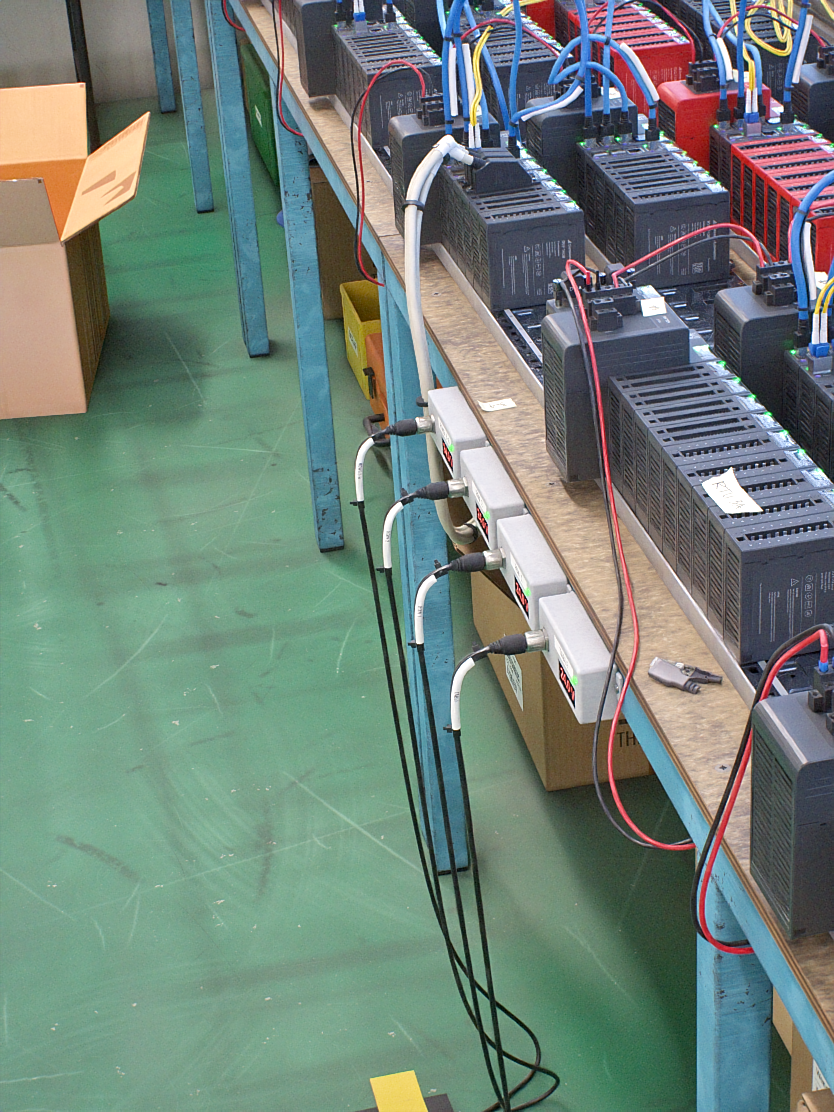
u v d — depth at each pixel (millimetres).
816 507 1401
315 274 3073
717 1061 1383
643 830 2610
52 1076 2289
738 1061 1386
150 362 3994
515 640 1543
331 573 3232
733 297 1650
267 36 2939
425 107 2088
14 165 4059
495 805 2676
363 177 2183
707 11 2194
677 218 1955
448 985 2379
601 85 2459
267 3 3052
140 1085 2268
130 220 4705
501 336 1921
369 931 2472
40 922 2526
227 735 2856
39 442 3713
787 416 1648
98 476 3579
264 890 2553
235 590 3204
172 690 2966
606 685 1441
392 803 2694
